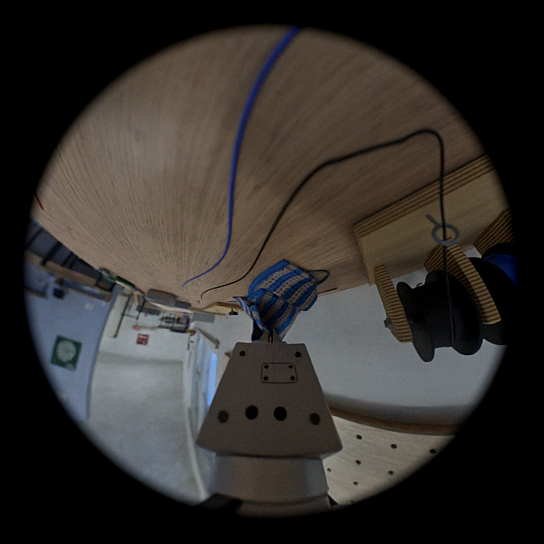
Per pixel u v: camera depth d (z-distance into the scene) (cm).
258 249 8.9
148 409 78.4
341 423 8.8
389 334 11.6
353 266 11.2
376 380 10.2
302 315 26.1
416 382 6.2
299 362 7.9
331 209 5.4
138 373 154.1
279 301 16.6
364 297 16.7
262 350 9.3
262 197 5.0
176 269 12.1
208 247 8.5
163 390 138.5
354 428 7.3
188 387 131.6
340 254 9.3
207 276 14.0
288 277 12.9
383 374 9.9
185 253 9.1
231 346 49.3
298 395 5.1
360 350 14.0
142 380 138.1
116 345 185.8
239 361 7.9
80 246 5.6
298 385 5.8
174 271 12.6
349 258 9.8
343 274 13.2
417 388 5.7
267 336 13.7
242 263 10.9
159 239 7.1
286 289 14.0
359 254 9.1
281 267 11.1
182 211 5.3
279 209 5.6
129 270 12.4
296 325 26.3
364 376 11.7
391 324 7.2
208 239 7.7
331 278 14.3
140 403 81.0
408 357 8.4
